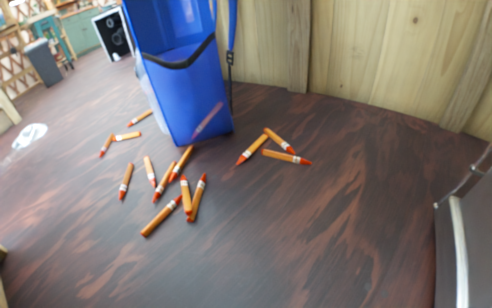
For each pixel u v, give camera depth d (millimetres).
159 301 215
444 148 343
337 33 414
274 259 247
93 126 591
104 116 633
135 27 252
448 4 234
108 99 757
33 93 1570
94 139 525
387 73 412
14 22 1215
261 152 398
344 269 222
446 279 149
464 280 127
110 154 456
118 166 418
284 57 531
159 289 226
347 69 463
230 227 289
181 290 225
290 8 410
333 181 327
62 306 197
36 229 300
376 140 387
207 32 296
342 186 317
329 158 366
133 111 616
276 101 541
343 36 412
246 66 613
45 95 1241
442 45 294
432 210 252
